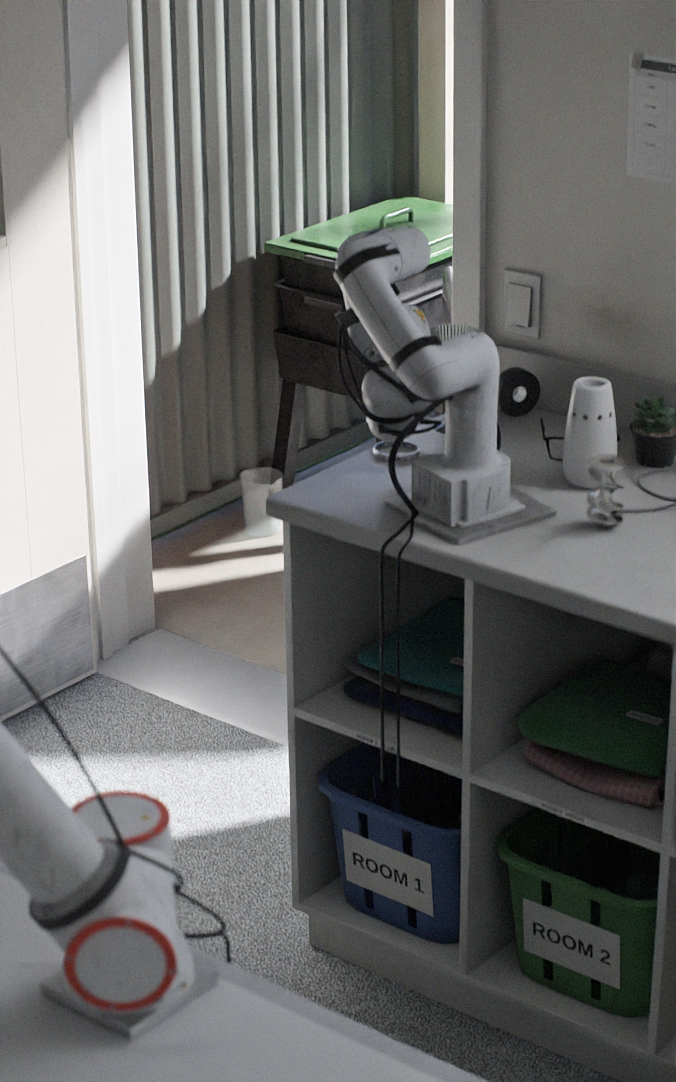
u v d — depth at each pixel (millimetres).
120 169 4773
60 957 2601
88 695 4938
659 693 3653
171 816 4461
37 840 2240
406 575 3963
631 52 3629
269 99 5566
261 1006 2510
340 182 5876
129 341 4934
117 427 4975
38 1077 2389
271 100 5573
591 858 3992
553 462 3741
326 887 4004
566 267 3859
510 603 3550
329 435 6112
